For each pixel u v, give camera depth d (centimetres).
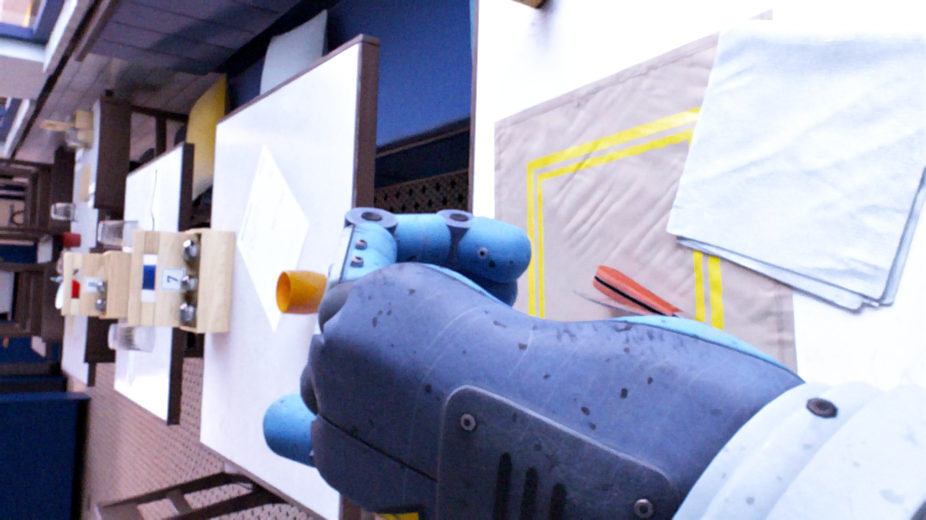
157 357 194.2
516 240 18.4
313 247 115.9
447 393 12.6
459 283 13.8
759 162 52.1
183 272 147.9
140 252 143.5
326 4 202.8
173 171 192.5
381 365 13.1
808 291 48.7
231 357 145.1
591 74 67.2
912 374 43.5
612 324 12.5
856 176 46.5
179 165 187.8
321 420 14.7
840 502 8.6
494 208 77.8
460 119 136.5
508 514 12.3
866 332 45.8
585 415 11.5
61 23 241.1
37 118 375.3
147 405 200.1
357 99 106.4
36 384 827.4
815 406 10.0
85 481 712.8
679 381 11.2
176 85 307.7
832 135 47.9
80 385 773.4
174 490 229.9
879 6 46.4
